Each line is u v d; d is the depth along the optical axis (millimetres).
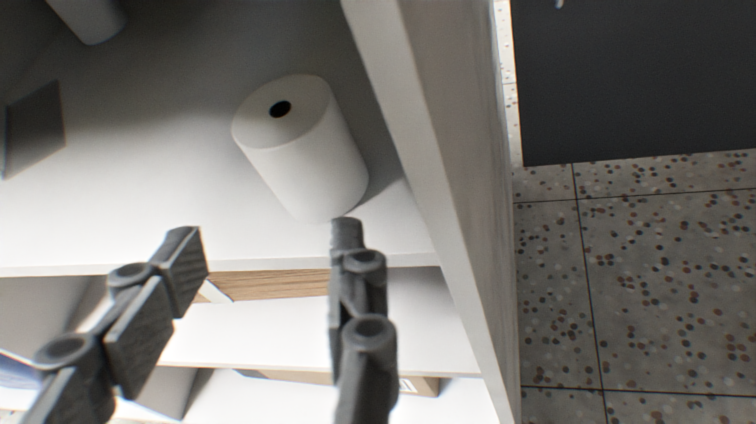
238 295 611
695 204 974
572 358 868
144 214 405
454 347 511
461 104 292
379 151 372
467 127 314
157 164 442
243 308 616
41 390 122
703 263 902
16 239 434
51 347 135
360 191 344
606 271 944
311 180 309
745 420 747
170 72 535
